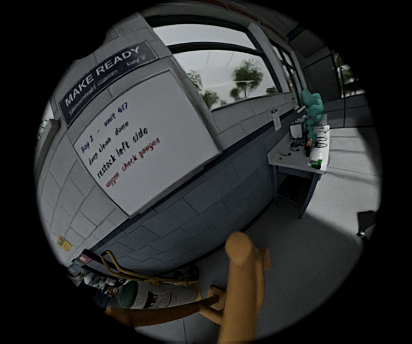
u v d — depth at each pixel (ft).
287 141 2.372
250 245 0.453
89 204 0.775
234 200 2.089
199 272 2.088
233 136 1.599
